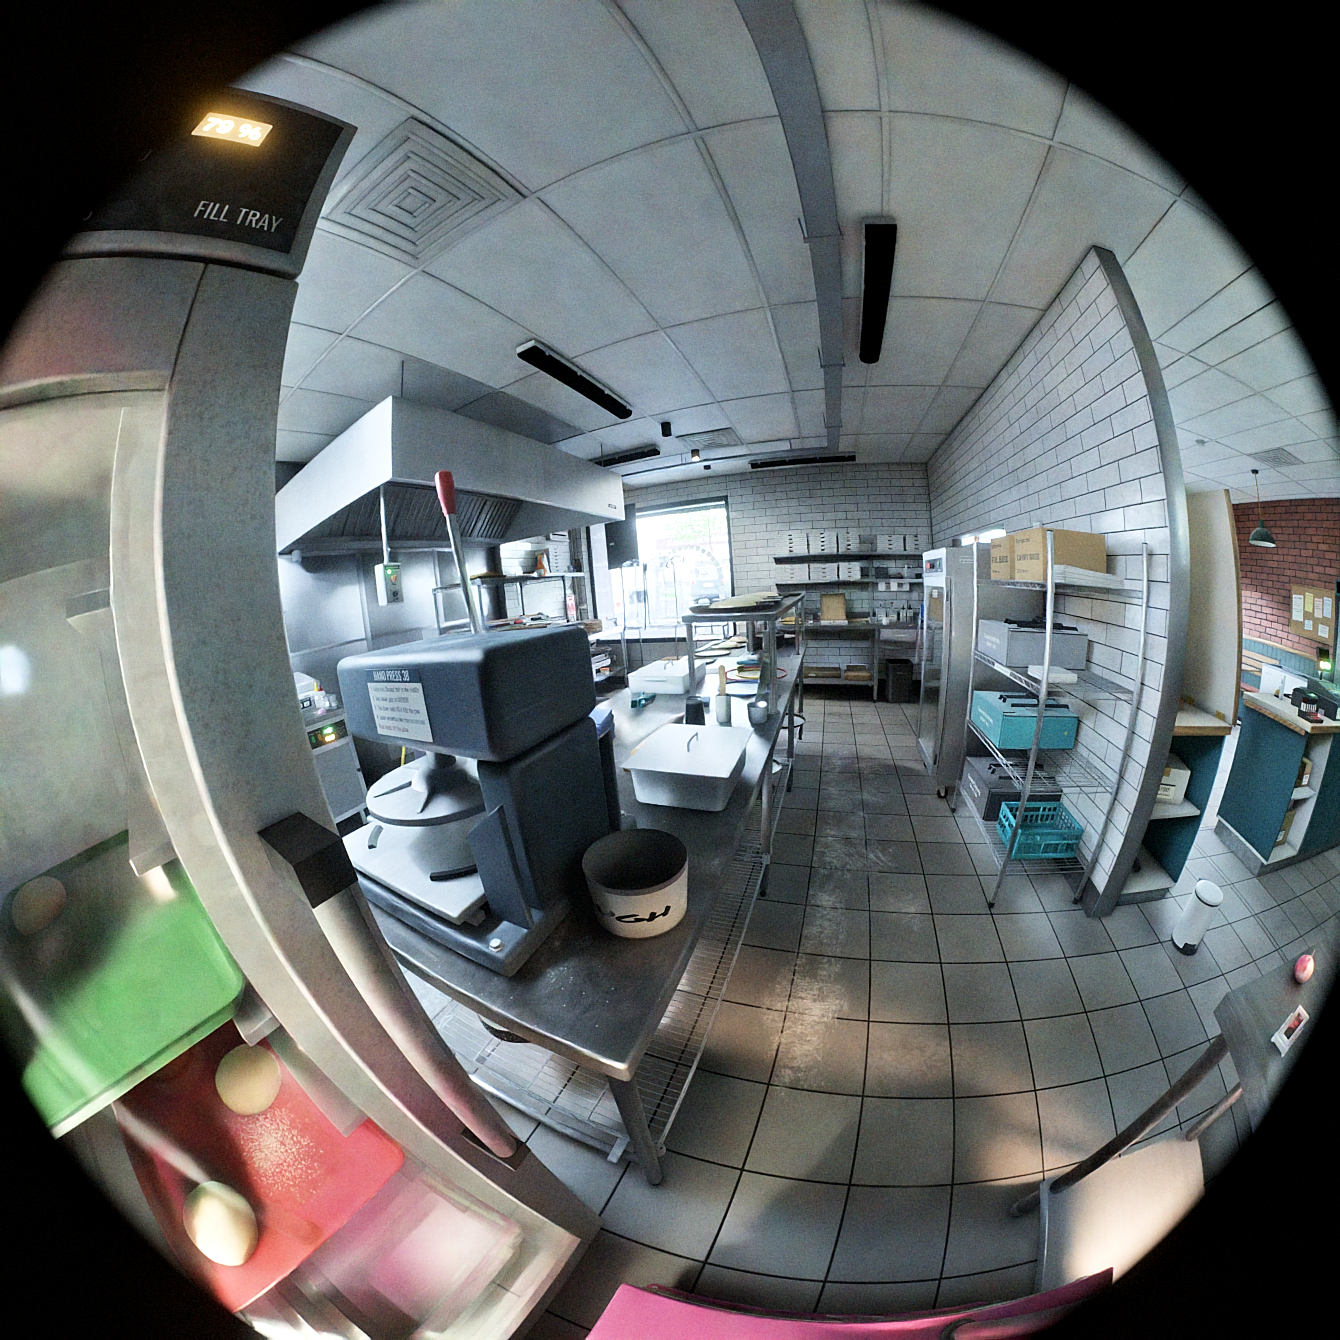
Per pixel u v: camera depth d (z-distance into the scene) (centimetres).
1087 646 141.7
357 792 255.8
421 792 71.3
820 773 304.5
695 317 173.3
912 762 299.5
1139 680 96.9
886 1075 87.7
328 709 244.7
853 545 447.4
